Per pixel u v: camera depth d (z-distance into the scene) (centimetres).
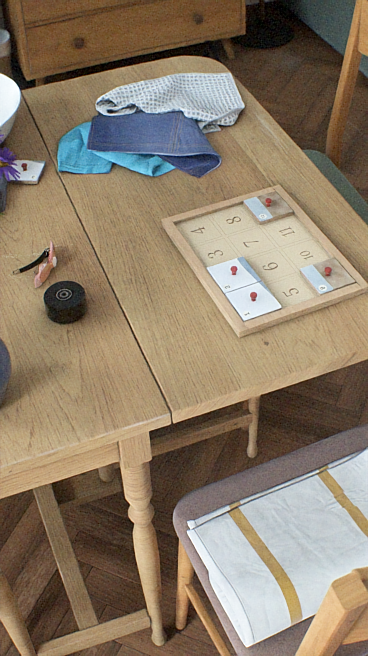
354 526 122.2
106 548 176.6
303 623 114.9
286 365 111.6
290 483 131.8
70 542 163.3
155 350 114.1
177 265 126.4
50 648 145.7
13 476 109.2
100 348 114.6
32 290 123.4
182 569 143.2
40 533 179.5
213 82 163.6
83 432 104.5
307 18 337.3
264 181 141.3
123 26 298.7
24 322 118.7
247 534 123.4
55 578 171.5
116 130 149.9
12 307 120.9
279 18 357.9
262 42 336.6
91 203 138.1
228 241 129.3
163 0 298.0
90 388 109.6
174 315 118.8
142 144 147.0
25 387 110.0
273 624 111.8
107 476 175.2
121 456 113.4
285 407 203.0
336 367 113.2
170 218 132.7
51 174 144.5
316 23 331.4
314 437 196.2
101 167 145.0
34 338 116.3
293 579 114.2
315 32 347.3
